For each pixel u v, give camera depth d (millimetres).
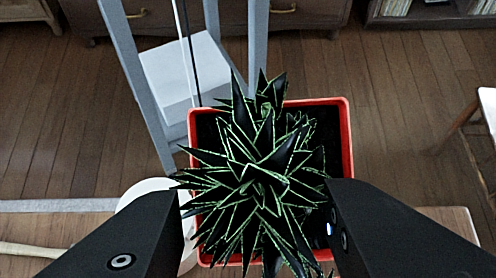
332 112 205
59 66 1678
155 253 119
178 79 1189
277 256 185
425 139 1400
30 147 1464
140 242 123
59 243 445
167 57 1240
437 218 439
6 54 1734
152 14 1544
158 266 121
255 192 169
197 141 211
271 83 179
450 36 1662
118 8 746
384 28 1693
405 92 1516
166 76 1198
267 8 910
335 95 1524
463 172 1324
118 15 758
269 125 152
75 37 1769
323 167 195
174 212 150
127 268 111
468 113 1153
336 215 136
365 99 1507
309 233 206
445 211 443
